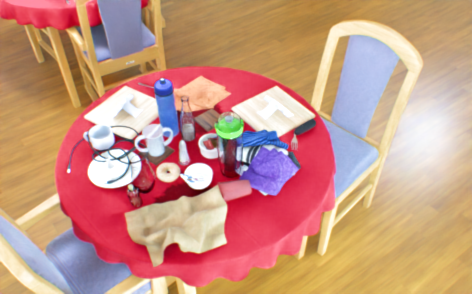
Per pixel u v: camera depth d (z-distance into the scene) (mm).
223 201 1575
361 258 2329
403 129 2992
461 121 3045
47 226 2465
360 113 2202
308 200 1625
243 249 1485
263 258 1529
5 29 3836
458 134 2959
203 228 1491
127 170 1710
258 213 1585
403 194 2617
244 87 2074
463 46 3659
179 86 2079
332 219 2125
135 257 1467
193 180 1623
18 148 2872
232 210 1593
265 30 3831
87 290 1688
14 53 3594
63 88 3291
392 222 2483
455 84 3320
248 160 1711
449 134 2959
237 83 2094
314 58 3550
